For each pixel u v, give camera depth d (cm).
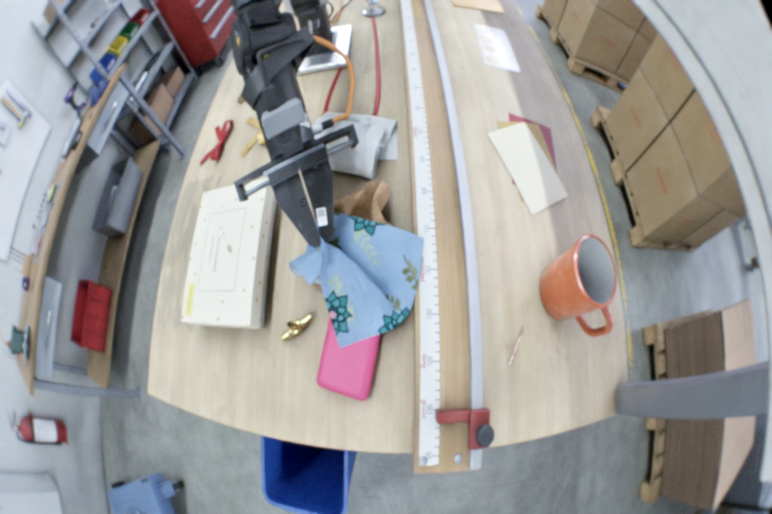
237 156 44.4
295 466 83.7
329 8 58.0
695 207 63.7
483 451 102.1
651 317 103.9
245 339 34.7
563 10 145.3
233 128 47.0
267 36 21.1
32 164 54.8
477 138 40.4
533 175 37.4
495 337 31.7
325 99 45.9
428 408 28.5
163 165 174.8
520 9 197.1
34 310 46.1
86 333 94.3
